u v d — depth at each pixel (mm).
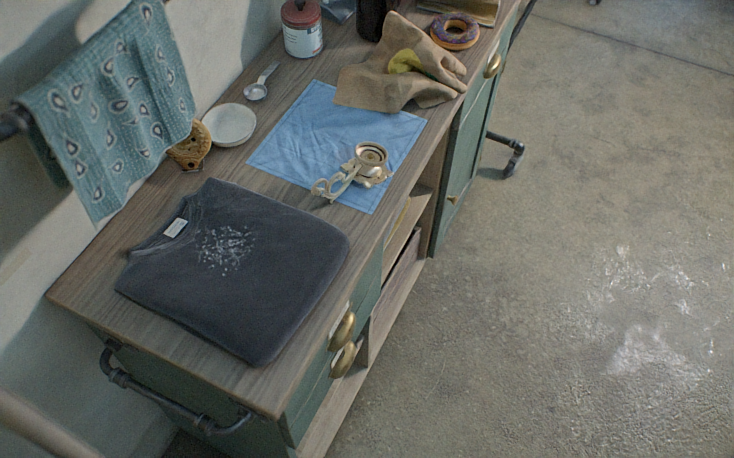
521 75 2439
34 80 789
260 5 1210
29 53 766
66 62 716
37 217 886
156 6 797
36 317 966
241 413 964
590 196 2108
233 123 1152
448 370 1756
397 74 1148
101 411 1254
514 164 2102
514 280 1922
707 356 1788
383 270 1439
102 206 849
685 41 2564
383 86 1149
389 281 1618
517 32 2359
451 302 1877
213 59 1135
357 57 1268
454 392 1721
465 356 1780
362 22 1257
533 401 1709
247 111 1146
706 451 1638
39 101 685
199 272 944
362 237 1022
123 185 875
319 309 947
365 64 1249
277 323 885
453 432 1659
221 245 975
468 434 1657
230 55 1181
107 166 824
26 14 741
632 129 2283
